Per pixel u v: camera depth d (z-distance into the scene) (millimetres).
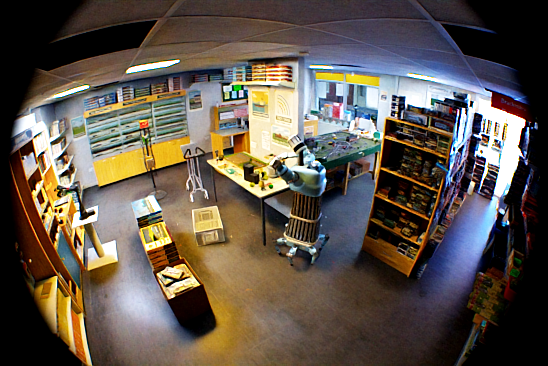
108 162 4801
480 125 3041
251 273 2803
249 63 3575
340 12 637
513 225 1964
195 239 3378
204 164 6108
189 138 6049
